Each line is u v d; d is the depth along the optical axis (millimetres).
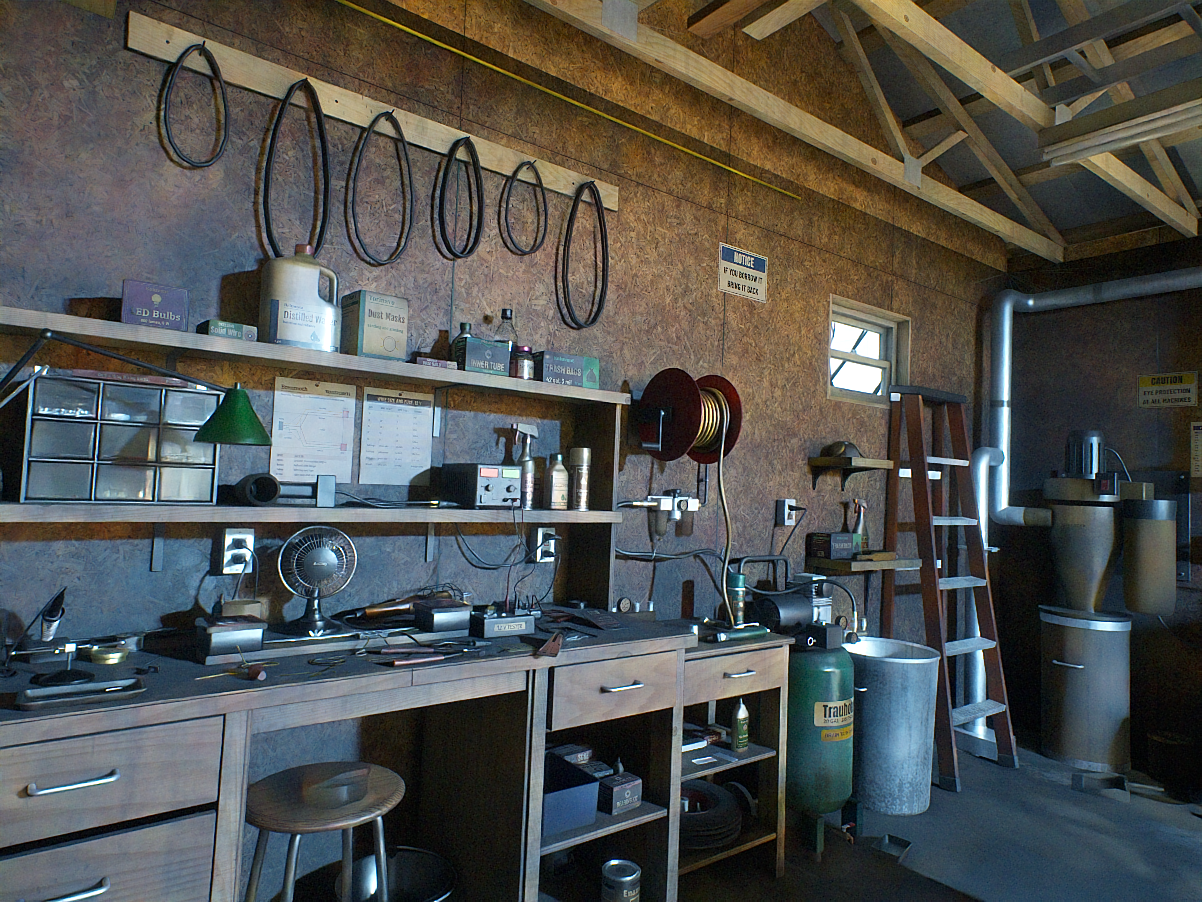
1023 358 4519
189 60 1898
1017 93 2696
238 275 1974
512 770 1853
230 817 1410
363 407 2164
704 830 2405
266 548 2006
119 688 1357
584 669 1889
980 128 3837
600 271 2705
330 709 1542
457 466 2183
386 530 2206
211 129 1942
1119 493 3827
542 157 2560
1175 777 3652
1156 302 4017
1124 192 3388
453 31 2363
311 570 1864
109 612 1794
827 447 3512
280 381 2028
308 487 1848
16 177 1703
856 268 3671
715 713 3033
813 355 3457
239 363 1972
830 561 3292
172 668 1531
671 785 2086
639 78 2831
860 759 3175
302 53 2083
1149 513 3698
